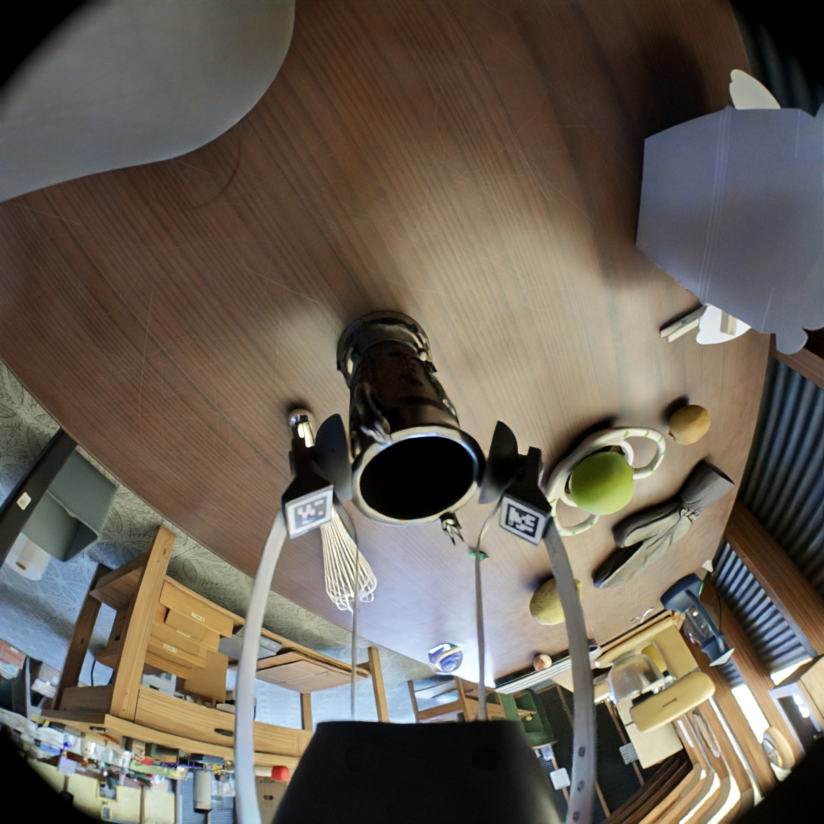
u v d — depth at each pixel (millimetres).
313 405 292
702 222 176
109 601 1262
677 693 801
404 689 3041
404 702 3399
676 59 169
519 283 267
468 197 226
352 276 243
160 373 250
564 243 254
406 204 222
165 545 1259
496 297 270
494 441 153
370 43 158
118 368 238
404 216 227
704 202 169
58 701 760
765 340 357
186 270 215
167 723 777
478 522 415
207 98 110
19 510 299
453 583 486
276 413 290
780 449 520
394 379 194
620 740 3406
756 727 784
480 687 79
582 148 213
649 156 212
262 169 192
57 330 207
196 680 1373
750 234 139
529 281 267
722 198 152
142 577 1075
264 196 202
